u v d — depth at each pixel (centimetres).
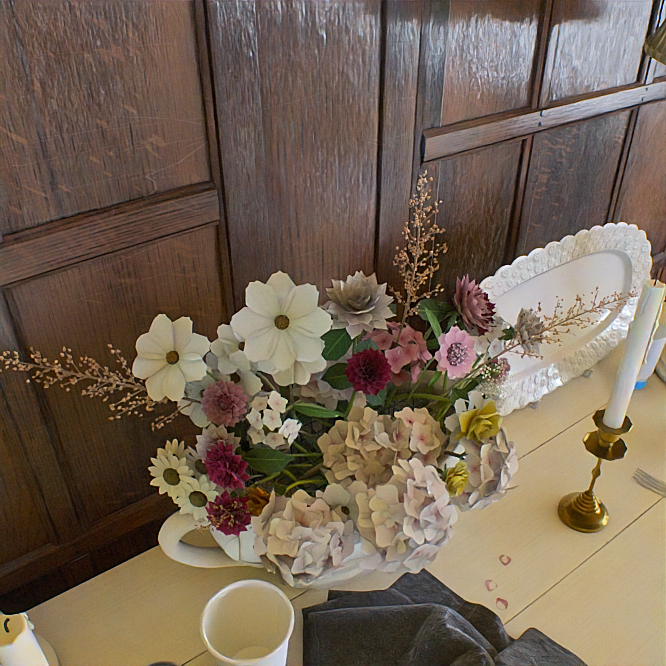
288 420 60.8
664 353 111.0
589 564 79.5
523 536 83.2
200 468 62.5
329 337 67.5
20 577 79.8
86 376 57.3
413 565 58.5
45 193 61.9
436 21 79.4
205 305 79.0
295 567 56.3
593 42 98.3
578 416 102.0
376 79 77.5
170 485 62.7
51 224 63.1
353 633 68.8
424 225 95.1
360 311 62.4
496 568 79.3
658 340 100.0
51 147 60.3
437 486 59.6
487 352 78.8
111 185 65.4
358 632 68.8
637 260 111.6
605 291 111.2
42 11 54.6
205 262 76.2
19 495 75.5
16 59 55.0
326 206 82.0
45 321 67.8
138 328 75.0
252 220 75.9
